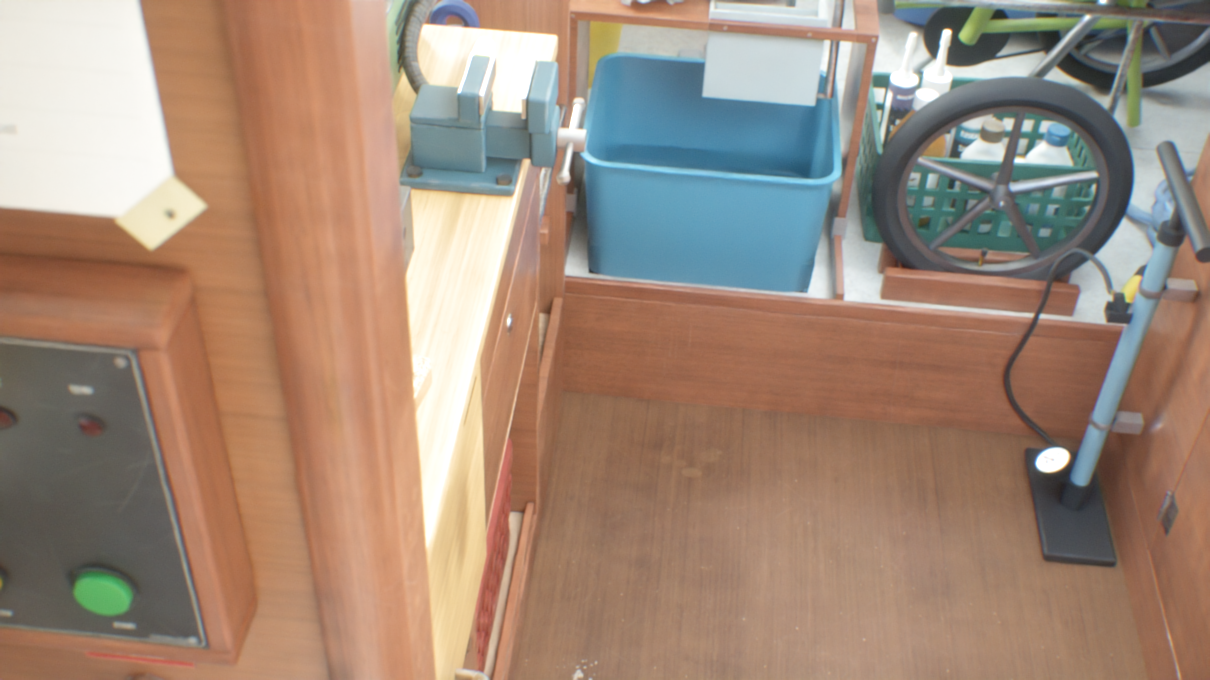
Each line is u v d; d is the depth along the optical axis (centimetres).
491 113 136.4
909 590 213.6
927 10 292.5
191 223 54.6
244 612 67.5
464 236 130.9
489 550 180.2
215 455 61.0
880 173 218.9
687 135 250.7
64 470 59.1
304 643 71.9
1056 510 224.7
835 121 228.6
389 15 142.4
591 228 228.2
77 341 53.9
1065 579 216.3
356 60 48.2
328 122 49.5
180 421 56.4
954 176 218.7
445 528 112.7
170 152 52.5
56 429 57.5
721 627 207.1
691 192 219.3
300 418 59.4
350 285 54.3
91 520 61.1
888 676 201.5
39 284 54.9
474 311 122.7
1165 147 194.8
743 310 228.4
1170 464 201.5
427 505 105.4
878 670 202.2
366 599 67.1
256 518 65.8
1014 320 224.2
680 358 236.5
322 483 62.0
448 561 115.9
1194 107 281.7
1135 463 216.6
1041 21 268.8
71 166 53.1
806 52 217.4
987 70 290.0
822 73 240.1
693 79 243.8
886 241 227.1
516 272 158.2
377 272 54.5
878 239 242.9
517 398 196.8
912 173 239.1
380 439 59.9
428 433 111.1
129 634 66.4
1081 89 285.5
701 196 219.6
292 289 54.7
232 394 60.6
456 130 133.7
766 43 217.1
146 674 75.0
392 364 59.0
